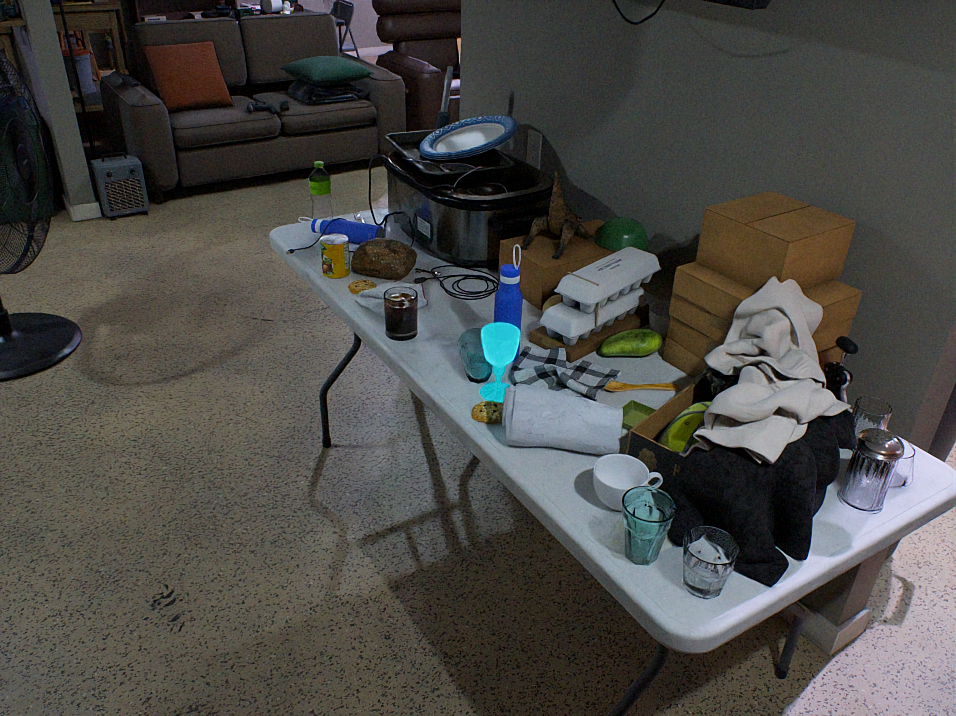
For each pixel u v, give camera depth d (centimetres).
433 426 285.2
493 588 220.8
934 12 144.7
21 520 238.1
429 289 213.5
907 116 153.6
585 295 179.2
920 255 158.6
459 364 180.9
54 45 398.4
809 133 172.0
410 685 193.5
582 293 179.7
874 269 167.6
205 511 243.8
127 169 435.4
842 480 149.3
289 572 223.6
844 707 191.9
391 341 188.9
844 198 169.1
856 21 157.1
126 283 375.9
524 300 209.6
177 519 240.4
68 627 205.1
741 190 191.0
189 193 483.2
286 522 240.8
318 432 280.1
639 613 123.2
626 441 157.8
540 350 186.2
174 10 742.2
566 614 213.7
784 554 132.2
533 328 196.6
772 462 123.0
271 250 413.9
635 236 208.3
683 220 209.0
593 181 234.7
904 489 147.6
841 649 206.6
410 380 177.3
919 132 152.5
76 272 384.5
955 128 146.9
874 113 158.9
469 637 206.3
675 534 132.7
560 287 183.4
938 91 147.7
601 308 185.9
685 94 197.5
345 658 199.6
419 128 543.8
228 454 268.0
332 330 343.1
